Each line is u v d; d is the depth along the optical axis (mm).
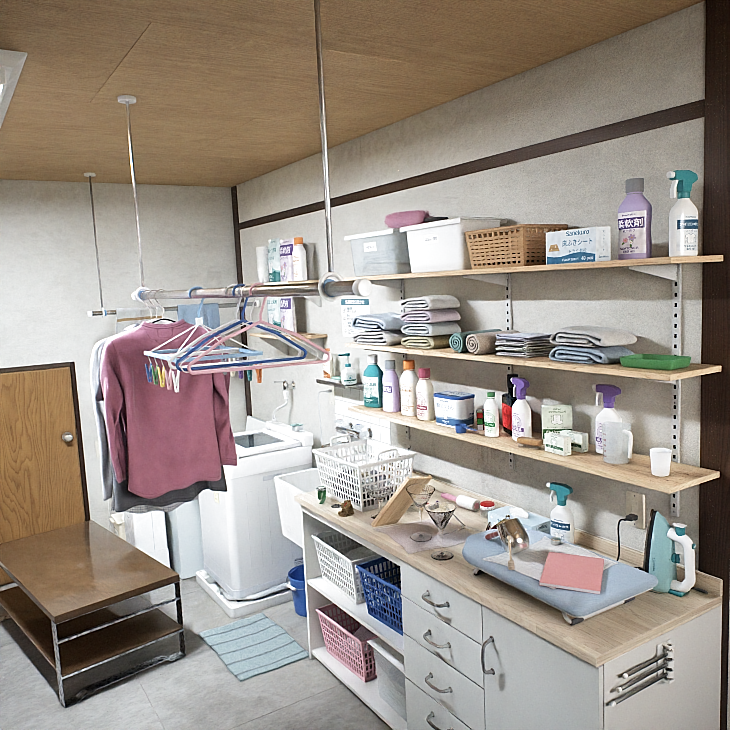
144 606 3702
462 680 2310
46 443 4514
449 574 2323
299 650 3468
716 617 2074
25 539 4019
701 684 2060
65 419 4565
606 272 2321
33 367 4436
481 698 2231
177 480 2589
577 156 2372
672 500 2185
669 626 1944
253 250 4834
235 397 5204
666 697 1966
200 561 4439
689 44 1992
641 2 1931
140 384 2508
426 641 2470
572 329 2216
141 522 4279
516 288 2688
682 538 2071
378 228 3466
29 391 4435
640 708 1903
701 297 2042
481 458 2975
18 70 2193
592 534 2486
